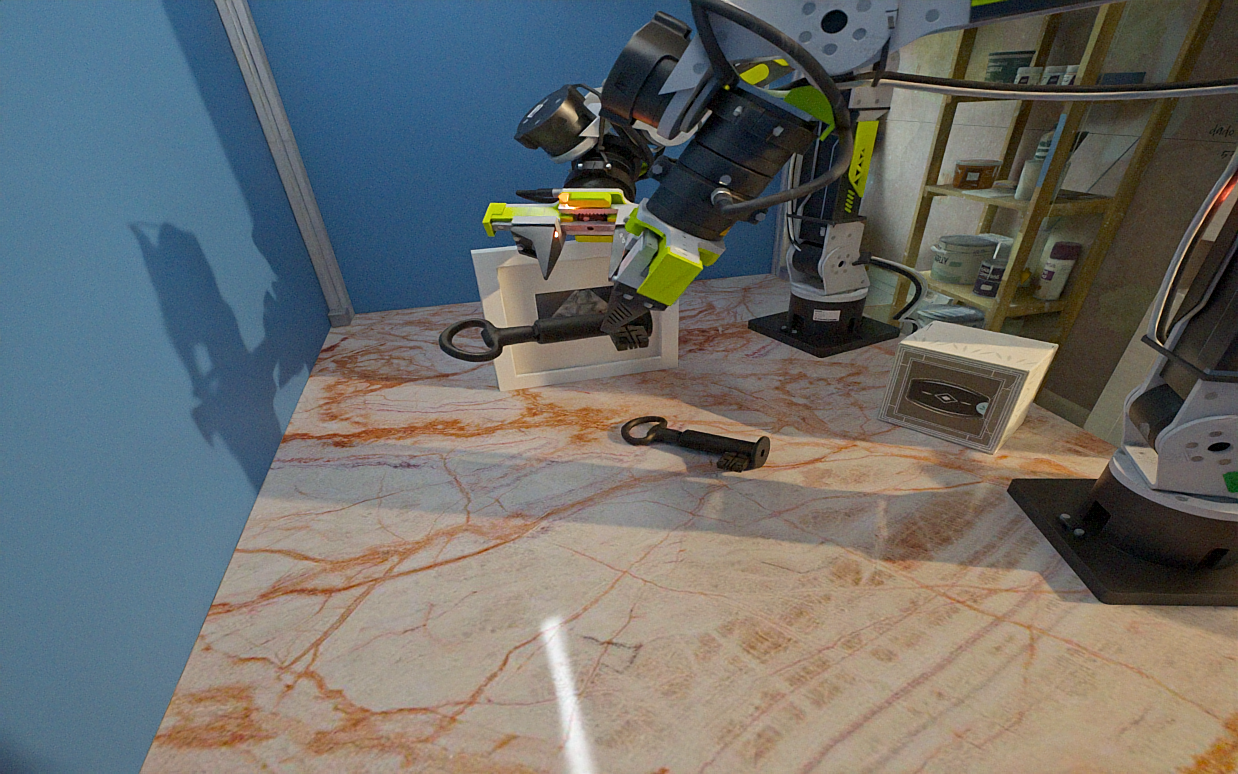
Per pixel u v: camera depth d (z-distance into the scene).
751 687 0.369
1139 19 1.495
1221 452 0.376
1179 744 0.325
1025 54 1.592
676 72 0.330
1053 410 1.964
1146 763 0.317
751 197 0.379
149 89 0.517
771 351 0.819
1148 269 1.596
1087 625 0.398
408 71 0.833
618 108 0.363
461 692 0.375
